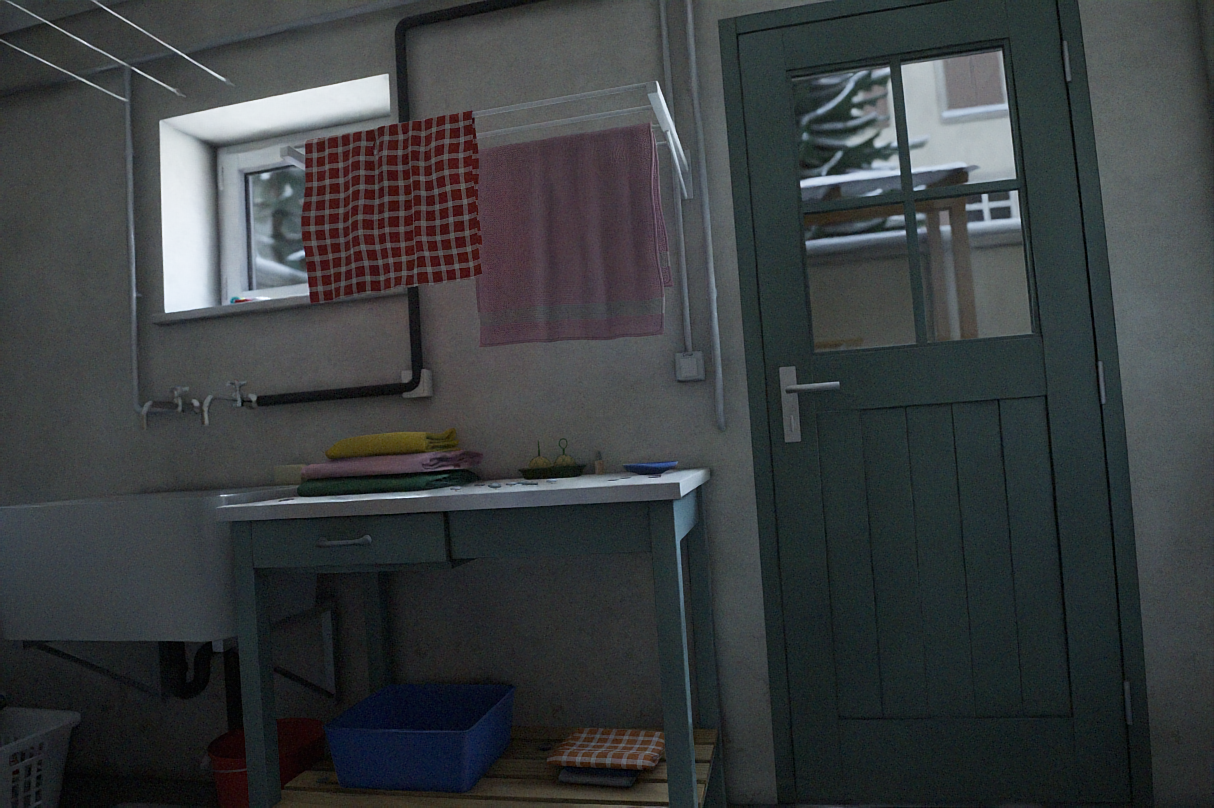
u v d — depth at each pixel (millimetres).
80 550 1803
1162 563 1766
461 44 2190
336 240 1723
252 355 2311
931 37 1917
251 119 2461
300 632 2250
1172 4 1791
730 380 1998
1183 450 1763
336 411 2243
